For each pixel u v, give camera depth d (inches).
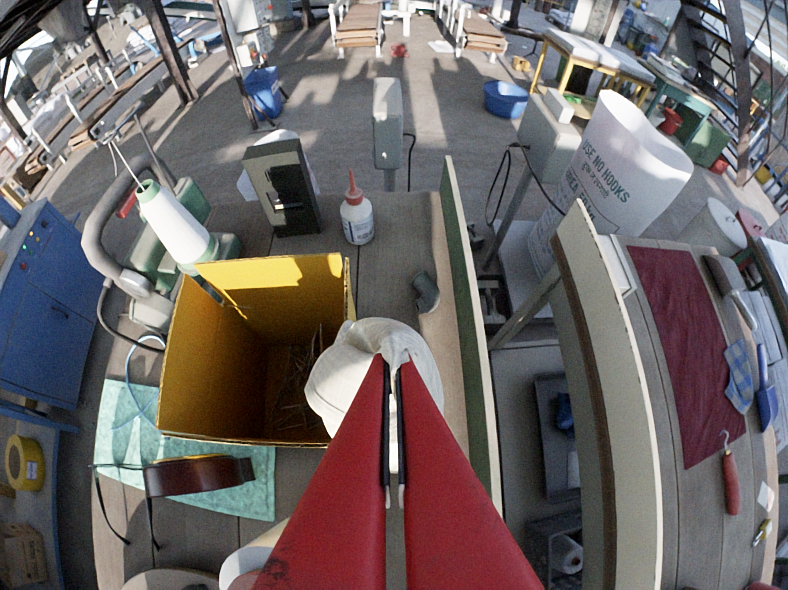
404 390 3.20
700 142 82.07
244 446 15.12
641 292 20.56
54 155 85.20
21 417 25.21
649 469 11.41
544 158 29.23
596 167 33.90
